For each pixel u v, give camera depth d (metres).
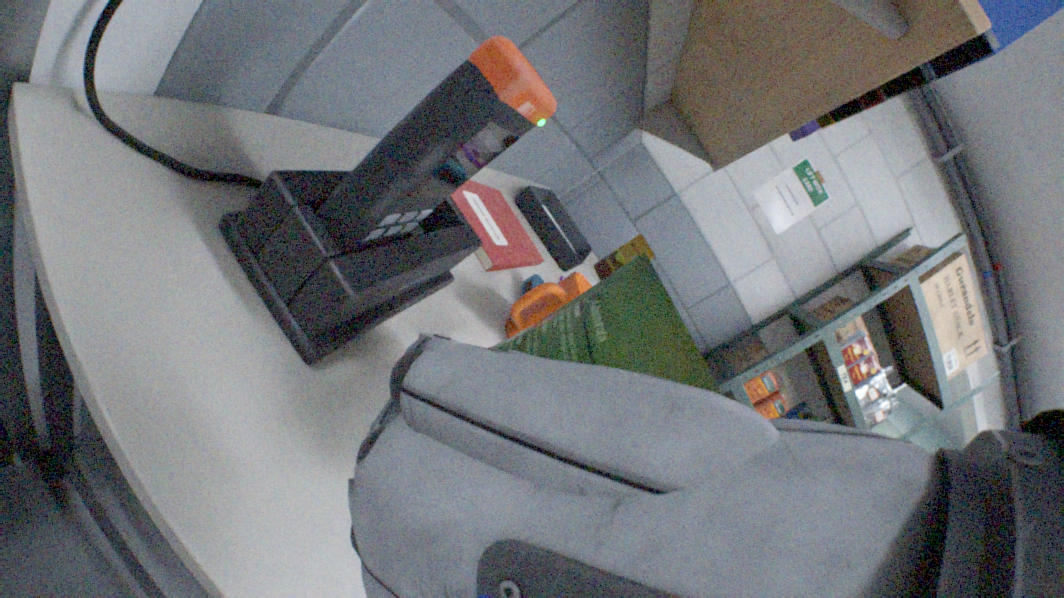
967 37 0.139
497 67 0.135
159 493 0.101
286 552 0.130
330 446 0.178
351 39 0.251
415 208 0.199
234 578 0.107
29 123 0.093
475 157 0.182
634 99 0.865
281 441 0.157
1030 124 0.639
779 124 0.521
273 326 0.185
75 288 0.102
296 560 0.131
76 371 0.099
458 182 0.204
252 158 0.224
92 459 0.445
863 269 1.296
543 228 0.742
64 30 0.094
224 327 0.159
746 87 0.543
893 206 1.206
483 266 0.456
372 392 0.221
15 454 0.307
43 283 0.097
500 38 0.133
